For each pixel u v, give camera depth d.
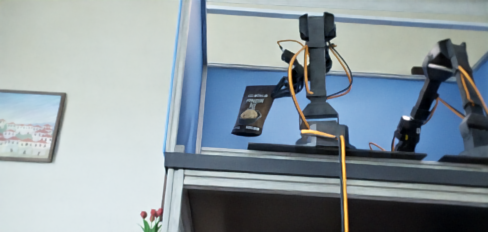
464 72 1.355
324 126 1.090
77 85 2.930
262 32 3.119
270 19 3.161
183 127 1.488
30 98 2.865
